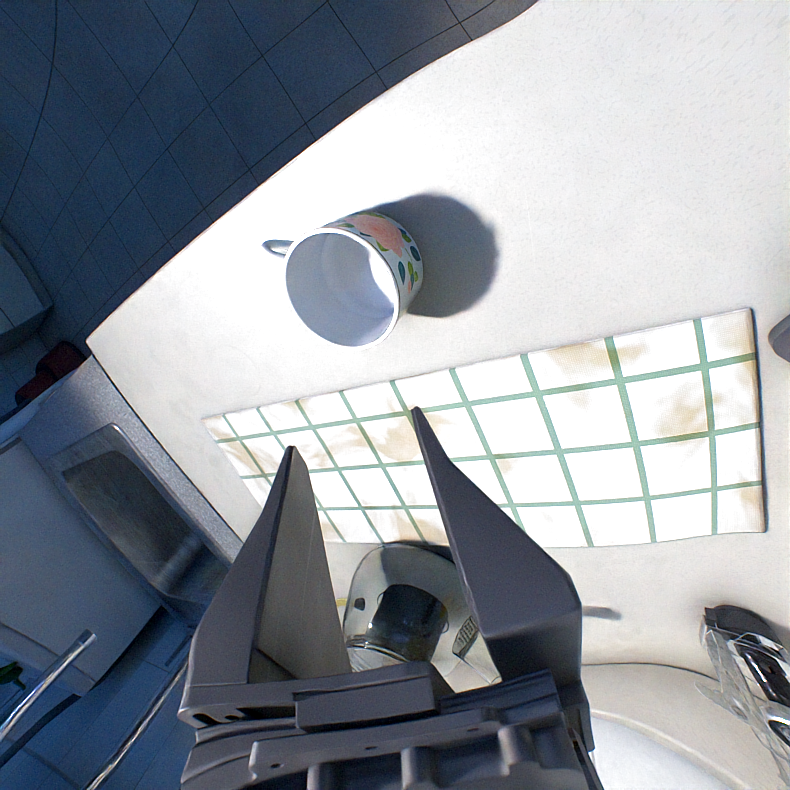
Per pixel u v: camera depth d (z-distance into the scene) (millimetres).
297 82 1148
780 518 299
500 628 86
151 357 497
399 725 75
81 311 2120
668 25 192
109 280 1897
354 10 981
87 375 584
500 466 378
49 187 1760
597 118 225
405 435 402
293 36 1071
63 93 1457
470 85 242
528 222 271
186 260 398
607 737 435
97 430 656
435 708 78
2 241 2052
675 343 269
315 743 76
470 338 328
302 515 145
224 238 368
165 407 539
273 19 1059
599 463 338
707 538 335
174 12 1148
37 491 925
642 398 298
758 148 201
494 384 337
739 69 192
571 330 296
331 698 84
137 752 763
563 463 351
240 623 104
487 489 398
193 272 402
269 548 121
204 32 1143
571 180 249
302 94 1163
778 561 319
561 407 326
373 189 298
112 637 954
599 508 360
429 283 318
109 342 517
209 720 94
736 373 259
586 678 477
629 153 228
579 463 345
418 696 80
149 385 528
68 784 818
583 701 106
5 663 1018
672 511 333
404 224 303
